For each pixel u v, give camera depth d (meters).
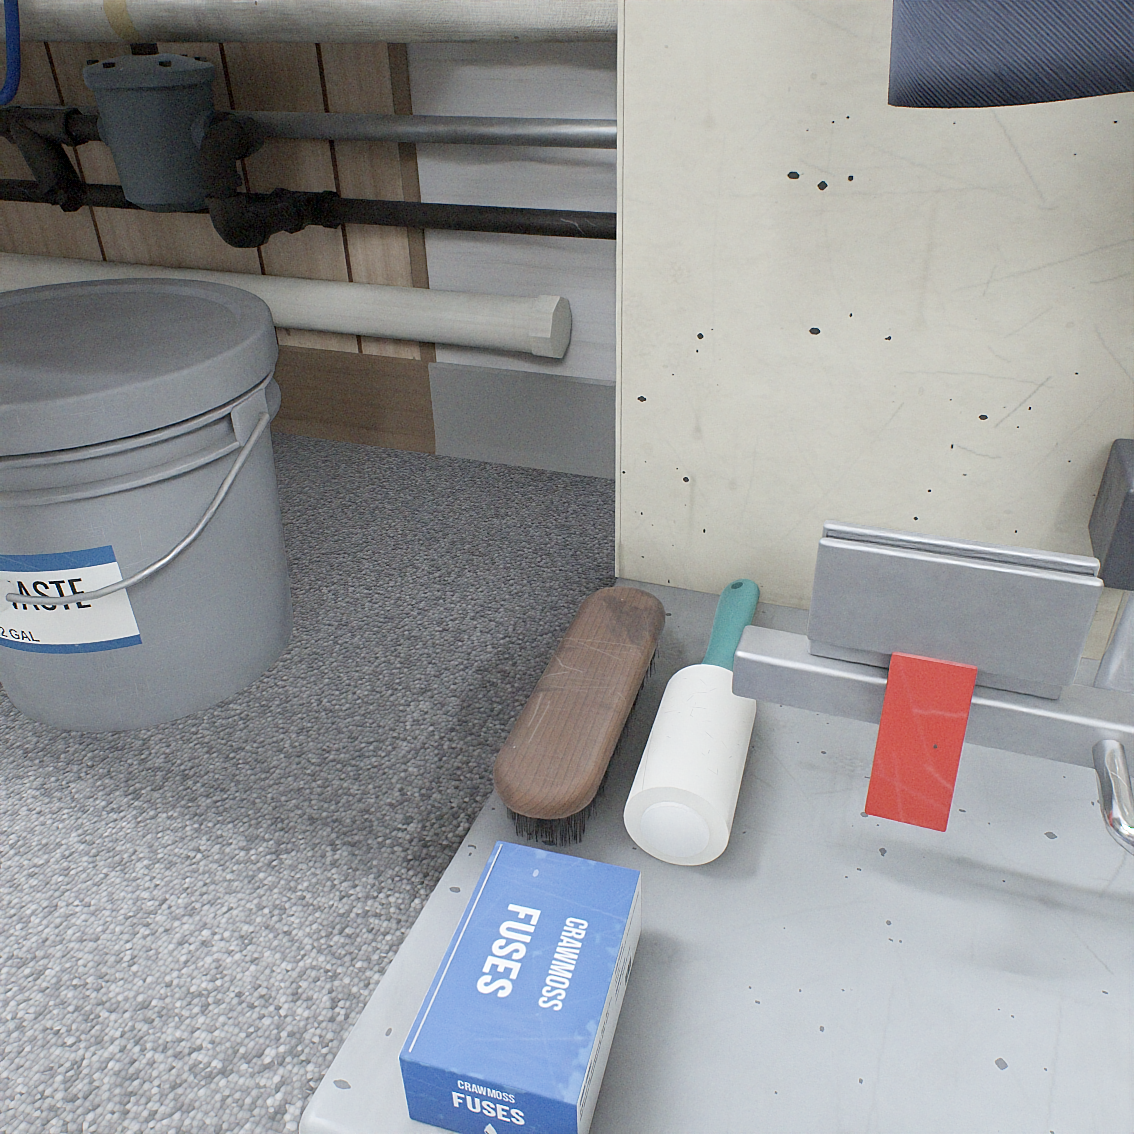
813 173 0.539
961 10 0.284
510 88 0.818
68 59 0.950
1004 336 0.547
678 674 0.549
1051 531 0.593
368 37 0.783
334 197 0.885
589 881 0.430
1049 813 0.513
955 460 0.591
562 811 0.476
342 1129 0.382
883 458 0.606
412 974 0.439
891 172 0.526
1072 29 0.272
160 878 0.547
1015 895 0.469
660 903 0.469
